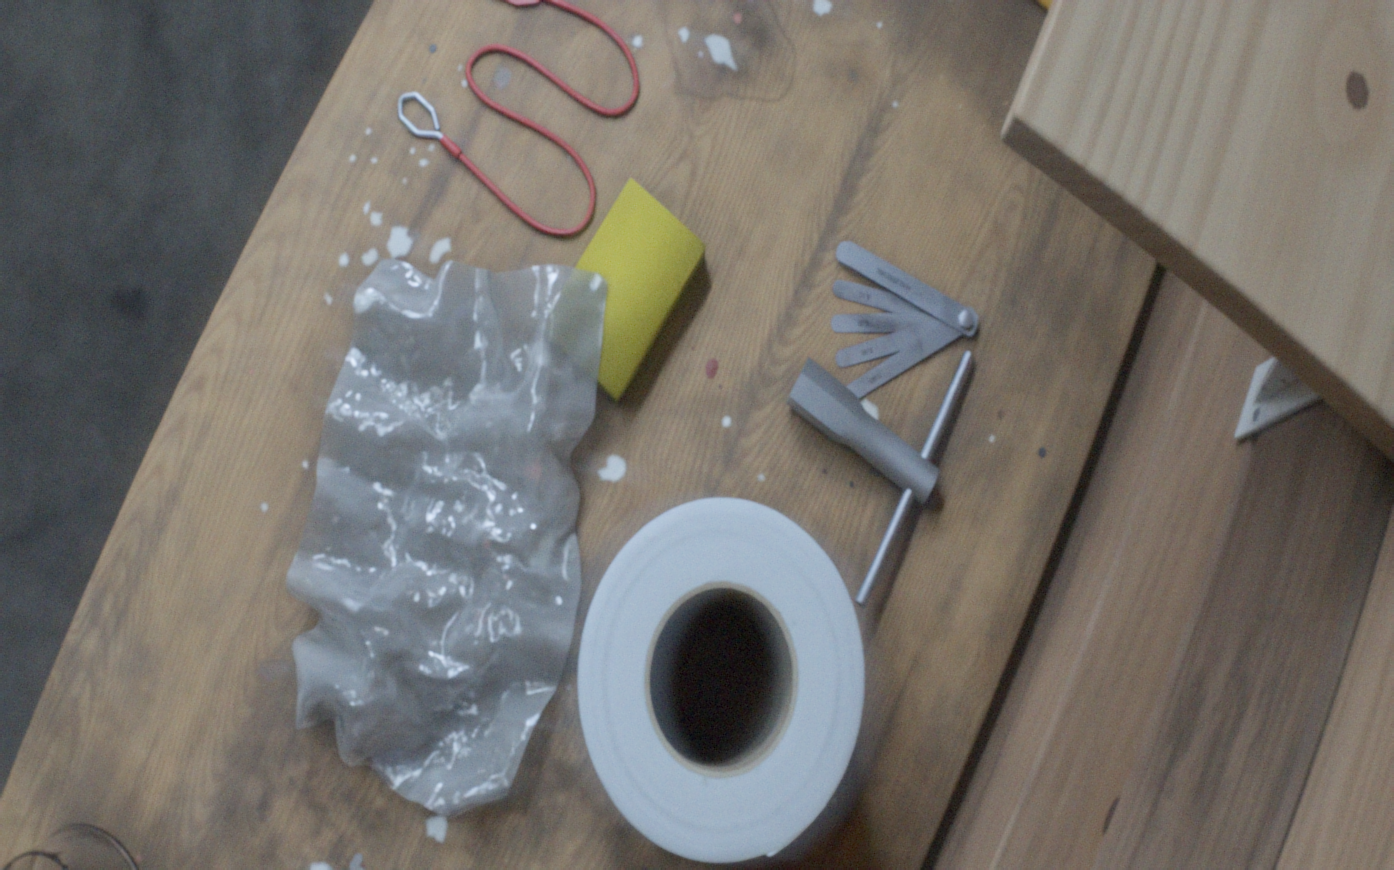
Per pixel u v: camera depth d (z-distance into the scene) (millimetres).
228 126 1701
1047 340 745
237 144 1696
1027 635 741
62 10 1735
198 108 1705
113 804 702
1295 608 385
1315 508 399
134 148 1697
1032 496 730
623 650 611
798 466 734
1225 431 533
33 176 1693
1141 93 324
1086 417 738
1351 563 354
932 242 754
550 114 768
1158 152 321
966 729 710
